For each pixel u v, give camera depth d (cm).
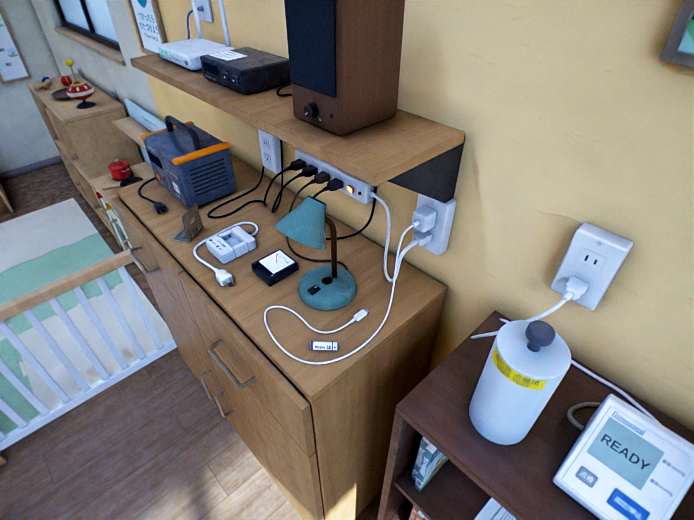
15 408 156.4
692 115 42.4
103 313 196.7
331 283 80.5
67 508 129.2
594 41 46.1
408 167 55.3
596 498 47.8
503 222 67.2
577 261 57.2
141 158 221.9
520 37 52.1
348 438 85.4
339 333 73.9
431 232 76.9
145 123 183.5
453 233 76.8
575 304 63.9
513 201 64.0
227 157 105.2
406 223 85.5
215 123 133.4
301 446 75.9
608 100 47.9
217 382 120.5
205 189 105.2
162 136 107.7
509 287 72.5
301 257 90.4
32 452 143.4
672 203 47.6
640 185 49.4
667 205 48.1
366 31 52.5
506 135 59.8
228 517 128.1
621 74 45.6
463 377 64.2
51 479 136.2
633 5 41.9
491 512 74.1
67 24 240.6
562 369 45.5
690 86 41.4
